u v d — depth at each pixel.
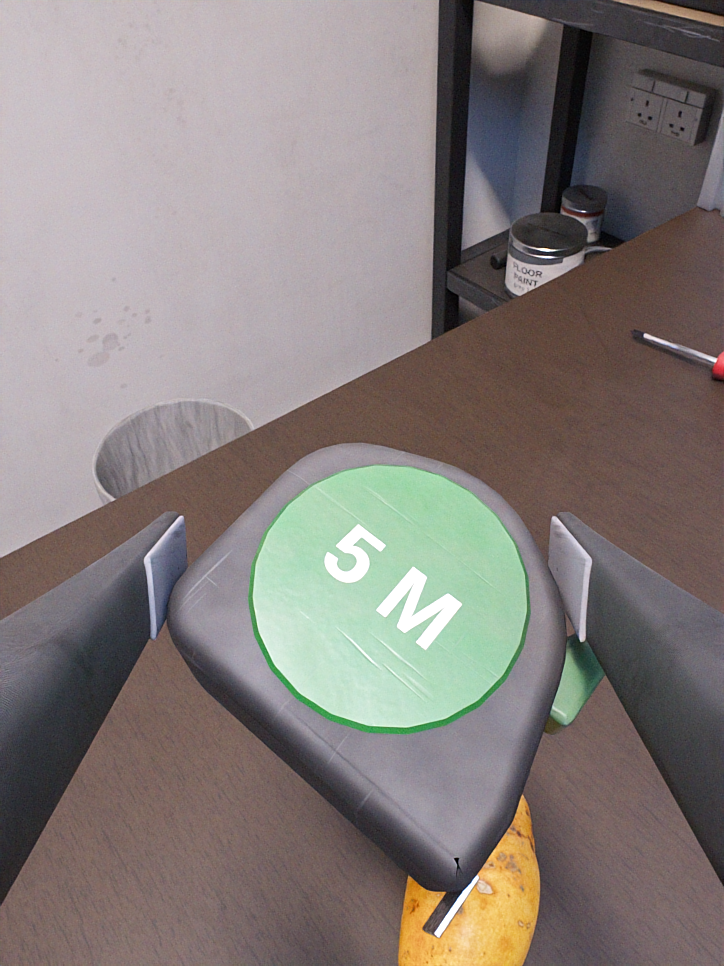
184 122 1.214
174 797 0.381
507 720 0.140
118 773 0.391
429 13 1.380
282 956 0.331
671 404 0.564
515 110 1.640
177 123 1.208
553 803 0.370
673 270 0.687
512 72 1.576
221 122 1.252
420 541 0.154
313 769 0.139
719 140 0.716
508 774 0.136
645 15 0.971
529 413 0.565
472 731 0.139
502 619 0.147
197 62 1.176
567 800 0.371
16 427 1.324
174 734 0.404
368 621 0.146
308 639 0.144
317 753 0.137
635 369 0.594
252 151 1.314
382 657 0.143
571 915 0.337
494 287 1.470
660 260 0.700
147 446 1.436
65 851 0.366
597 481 0.514
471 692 0.141
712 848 0.092
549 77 1.557
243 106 1.260
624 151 1.500
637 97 1.391
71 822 0.375
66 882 0.356
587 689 0.155
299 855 0.359
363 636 0.145
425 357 0.617
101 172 1.177
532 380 0.591
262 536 0.155
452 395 0.583
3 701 0.092
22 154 1.096
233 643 0.145
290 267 1.499
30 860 0.364
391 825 0.133
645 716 0.113
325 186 1.446
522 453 0.536
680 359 0.600
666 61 1.352
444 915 0.135
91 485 1.490
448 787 0.135
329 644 0.144
